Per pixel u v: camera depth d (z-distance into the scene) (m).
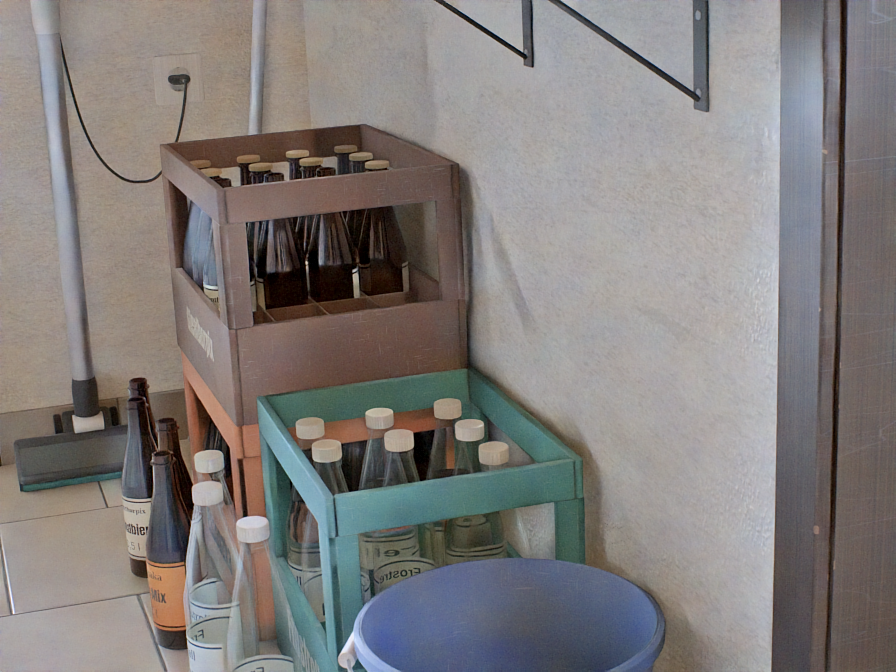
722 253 1.348
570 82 1.614
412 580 1.562
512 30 1.751
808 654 1.260
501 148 1.834
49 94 2.430
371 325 1.956
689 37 1.353
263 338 1.915
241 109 2.678
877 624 1.264
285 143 2.265
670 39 1.388
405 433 1.831
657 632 1.423
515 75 1.761
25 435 2.694
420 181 1.930
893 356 1.203
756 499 1.346
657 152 1.443
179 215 2.241
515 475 1.638
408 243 2.248
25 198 2.604
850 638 1.259
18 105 2.563
